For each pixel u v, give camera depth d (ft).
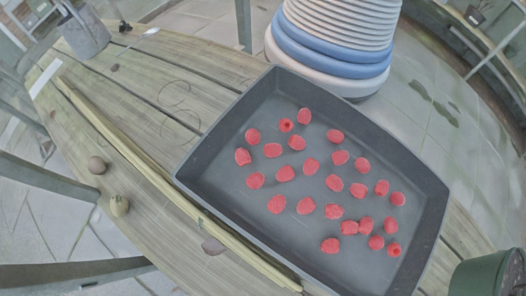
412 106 2.473
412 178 0.912
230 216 0.794
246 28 1.103
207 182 0.931
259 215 0.903
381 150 0.928
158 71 1.143
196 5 3.001
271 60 2.314
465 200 2.179
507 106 2.785
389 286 0.824
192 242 0.926
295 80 0.917
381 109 2.426
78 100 1.019
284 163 0.950
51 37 3.388
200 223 0.898
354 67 1.839
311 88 0.903
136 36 1.260
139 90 1.111
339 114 0.929
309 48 1.847
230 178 0.935
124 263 0.823
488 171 2.298
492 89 2.859
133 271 0.860
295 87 0.953
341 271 0.854
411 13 3.160
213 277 0.896
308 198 0.856
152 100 1.089
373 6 1.165
